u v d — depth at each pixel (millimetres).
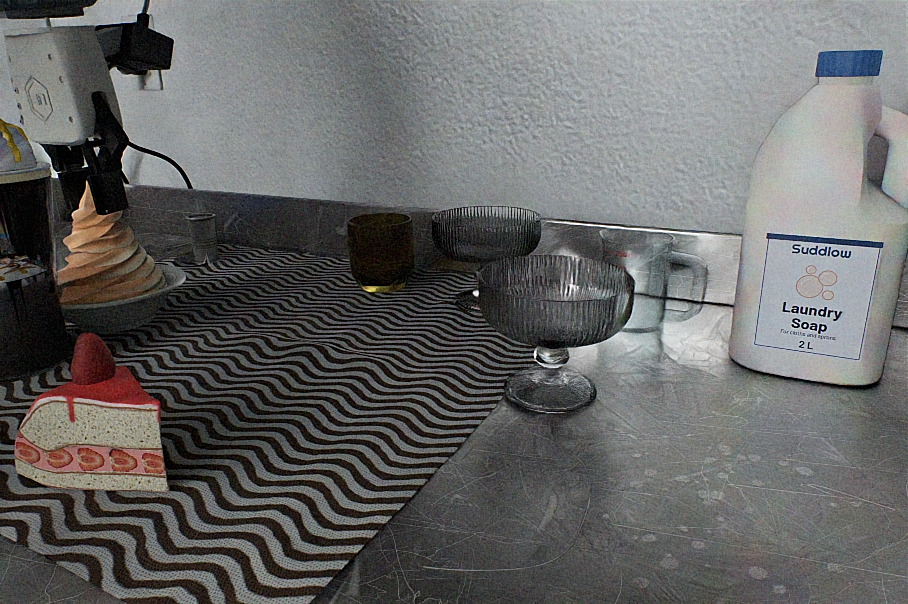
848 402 525
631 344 643
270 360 620
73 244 668
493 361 609
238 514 403
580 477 435
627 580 347
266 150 1037
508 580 348
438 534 384
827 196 512
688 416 508
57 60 591
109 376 426
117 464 420
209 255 940
